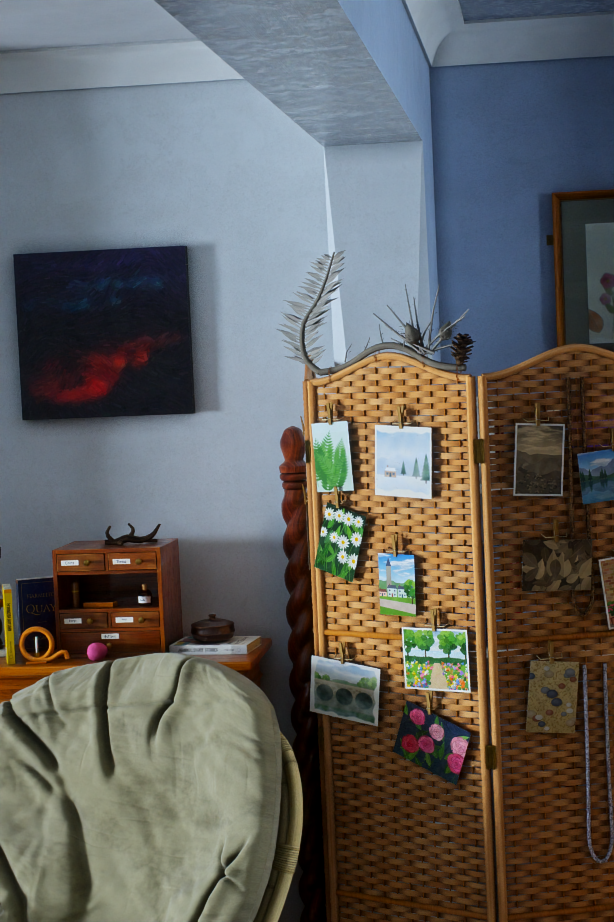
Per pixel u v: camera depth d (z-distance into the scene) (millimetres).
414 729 3936
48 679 4209
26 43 4431
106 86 4581
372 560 3988
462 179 4500
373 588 3986
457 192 4503
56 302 4607
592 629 3877
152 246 4601
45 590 4555
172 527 4642
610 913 3914
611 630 3883
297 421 4587
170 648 4412
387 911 4029
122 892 3954
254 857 3749
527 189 4483
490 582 3820
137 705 4058
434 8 4040
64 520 4673
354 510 4000
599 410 3857
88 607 4437
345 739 4063
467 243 4508
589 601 3866
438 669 3890
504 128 4480
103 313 4595
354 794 4058
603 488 3850
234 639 4461
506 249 4498
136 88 4580
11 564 4697
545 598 3854
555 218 4464
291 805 3853
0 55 4533
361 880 4069
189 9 2392
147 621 4393
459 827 3905
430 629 3893
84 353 4608
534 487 3822
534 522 3838
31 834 4073
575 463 3849
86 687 4139
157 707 4036
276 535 4612
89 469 4657
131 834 3982
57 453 4664
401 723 3954
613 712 3894
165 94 4572
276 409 4591
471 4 4174
